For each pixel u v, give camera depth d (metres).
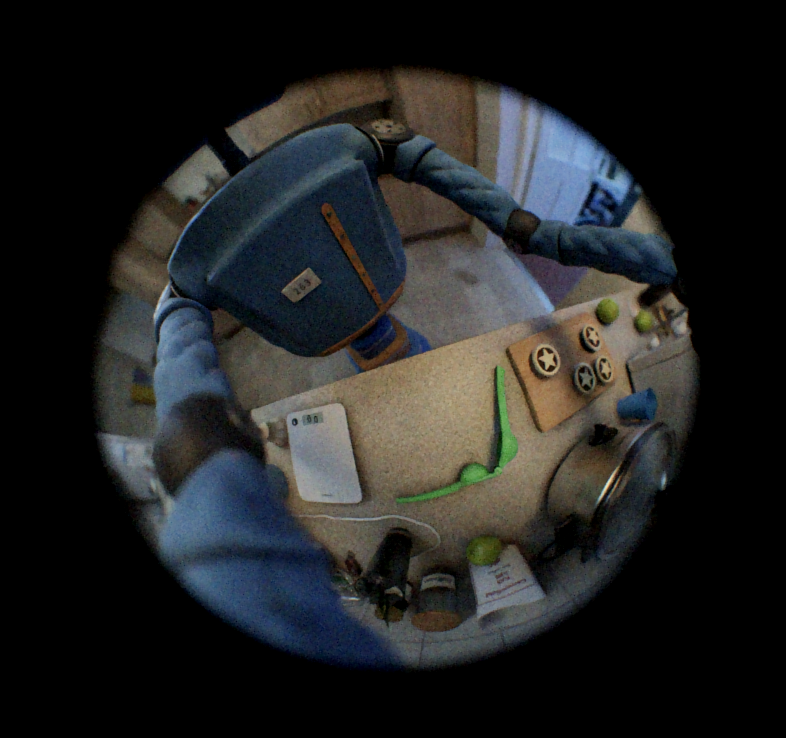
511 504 0.247
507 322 1.229
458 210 1.241
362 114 0.486
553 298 1.174
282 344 0.367
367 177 0.176
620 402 0.210
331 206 0.189
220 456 0.059
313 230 0.206
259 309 0.247
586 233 0.110
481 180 0.173
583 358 0.263
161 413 0.064
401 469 0.317
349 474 0.317
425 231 1.466
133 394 0.703
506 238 0.239
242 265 0.171
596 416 0.238
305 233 0.202
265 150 0.490
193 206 0.538
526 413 0.289
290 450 0.358
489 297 1.313
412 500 0.277
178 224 0.517
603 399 0.240
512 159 0.538
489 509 0.256
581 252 0.133
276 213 0.149
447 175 0.184
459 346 0.354
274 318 0.285
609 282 0.408
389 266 0.381
